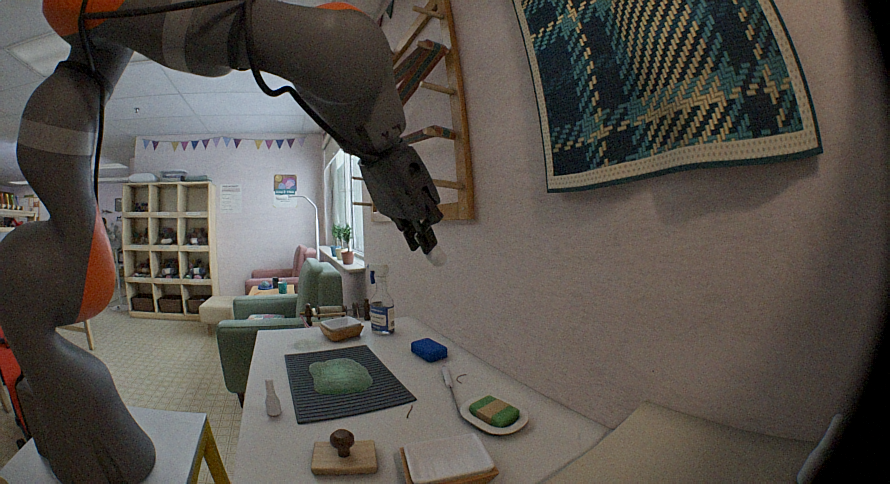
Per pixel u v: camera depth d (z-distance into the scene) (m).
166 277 2.920
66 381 0.217
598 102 0.382
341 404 0.521
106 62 0.295
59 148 0.240
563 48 0.430
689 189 0.261
